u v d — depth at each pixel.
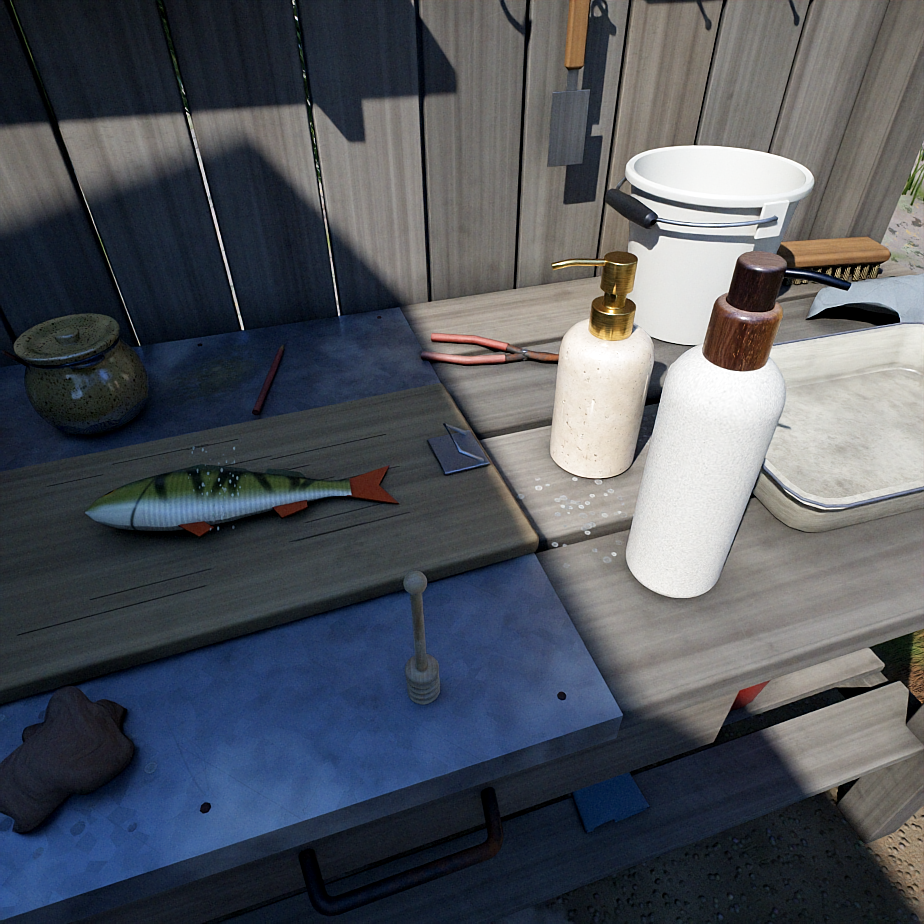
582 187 0.791
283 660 0.413
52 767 0.331
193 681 0.402
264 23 0.594
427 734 0.374
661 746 0.473
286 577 0.444
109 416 0.577
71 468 0.537
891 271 0.875
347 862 0.426
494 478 0.522
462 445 0.551
